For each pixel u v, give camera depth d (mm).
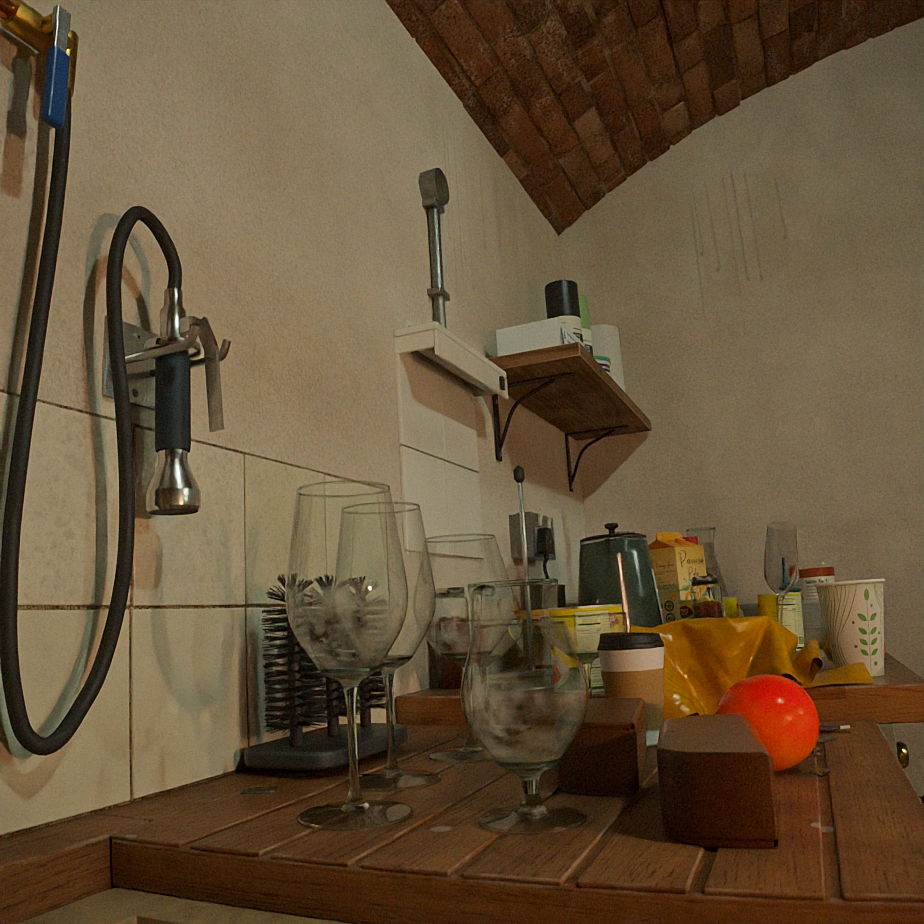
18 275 595
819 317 1934
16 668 517
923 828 430
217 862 489
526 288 1881
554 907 401
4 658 514
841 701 829
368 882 445
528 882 409
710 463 1992
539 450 1806
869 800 502
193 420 761
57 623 583
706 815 438
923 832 423
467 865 443
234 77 891
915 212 1872
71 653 591
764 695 604
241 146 888
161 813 585
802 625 1416
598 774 580
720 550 1951
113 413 669
